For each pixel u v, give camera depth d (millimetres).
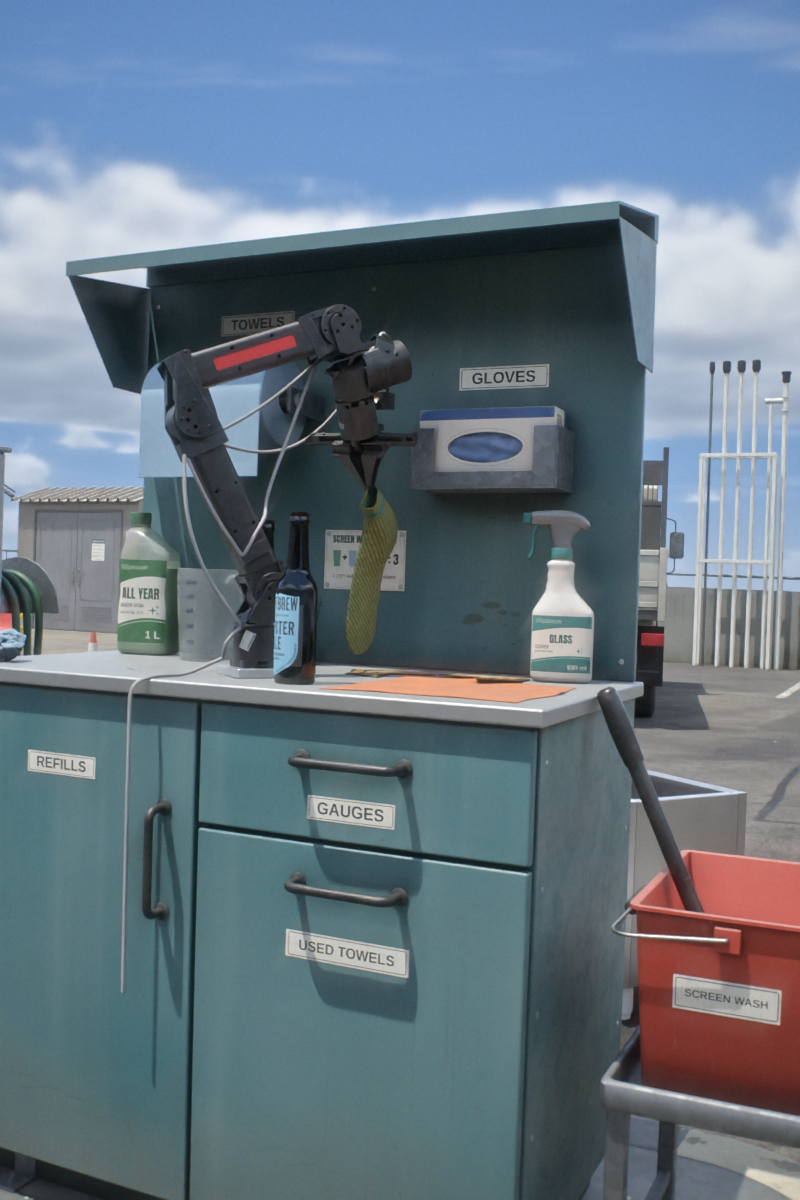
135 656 1956
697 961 1310
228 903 1496
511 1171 1335
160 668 1716
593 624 1696
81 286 1968
